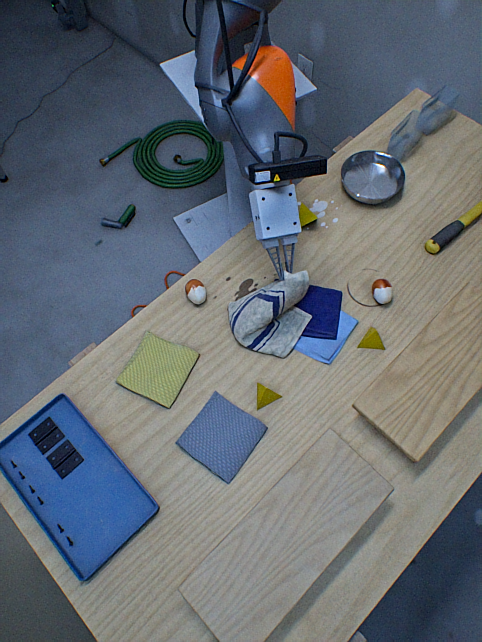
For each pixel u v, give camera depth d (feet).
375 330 3.159
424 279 3.505
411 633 4.601
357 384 3.171
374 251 3.623
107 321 6.164
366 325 3.357
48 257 6.624
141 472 2.963
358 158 3.911
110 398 3.177
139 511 2.855
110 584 2.700
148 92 8.020
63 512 2.865
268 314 3.050
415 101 4.308
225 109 2.574
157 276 6.439
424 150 4.050
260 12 2.462
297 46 5.702
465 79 4.458
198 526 2.819
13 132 7.701
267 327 3.246
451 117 4.209
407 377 2.945
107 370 3.265
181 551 2.764
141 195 7.057
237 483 2.919
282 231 2.816
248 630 2.393
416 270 3.540
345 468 2.721
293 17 5.467
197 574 2.508
